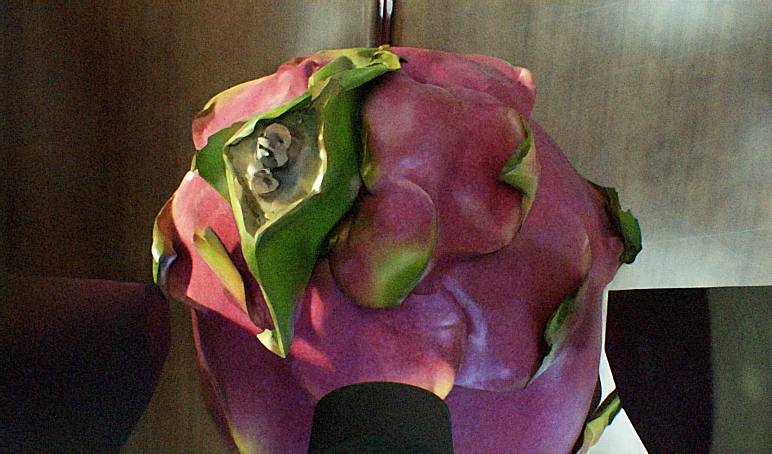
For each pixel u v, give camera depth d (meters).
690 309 0.131
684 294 0.132
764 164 0.213
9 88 0.230
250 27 0.221
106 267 0.236
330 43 0.219
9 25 0.227
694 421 0.131
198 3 0.221
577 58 0.214
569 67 0.214
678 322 0.134
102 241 0.235
